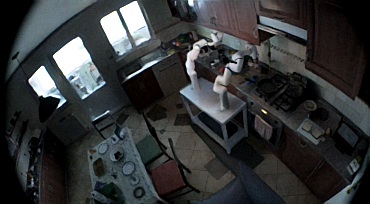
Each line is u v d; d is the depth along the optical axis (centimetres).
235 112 206.3
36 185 178.3
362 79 73.3
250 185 148.3
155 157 233.1
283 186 188.0
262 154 233.7
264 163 222.7
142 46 357.5
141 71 321.1
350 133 106.4
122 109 407.9
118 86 374.2
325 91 146.5
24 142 237.3
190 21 285.3
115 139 231.0
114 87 370.2
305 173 159.6
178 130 313.5
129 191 167.5
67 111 331.1
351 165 88.9
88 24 268.5
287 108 168.8
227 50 287.4
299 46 153.1
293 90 166.6
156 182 200.1
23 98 244.3
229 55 263.8
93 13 261.8
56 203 198.6
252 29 168.1
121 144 221.7
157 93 368.4
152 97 367.9
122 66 354.6
